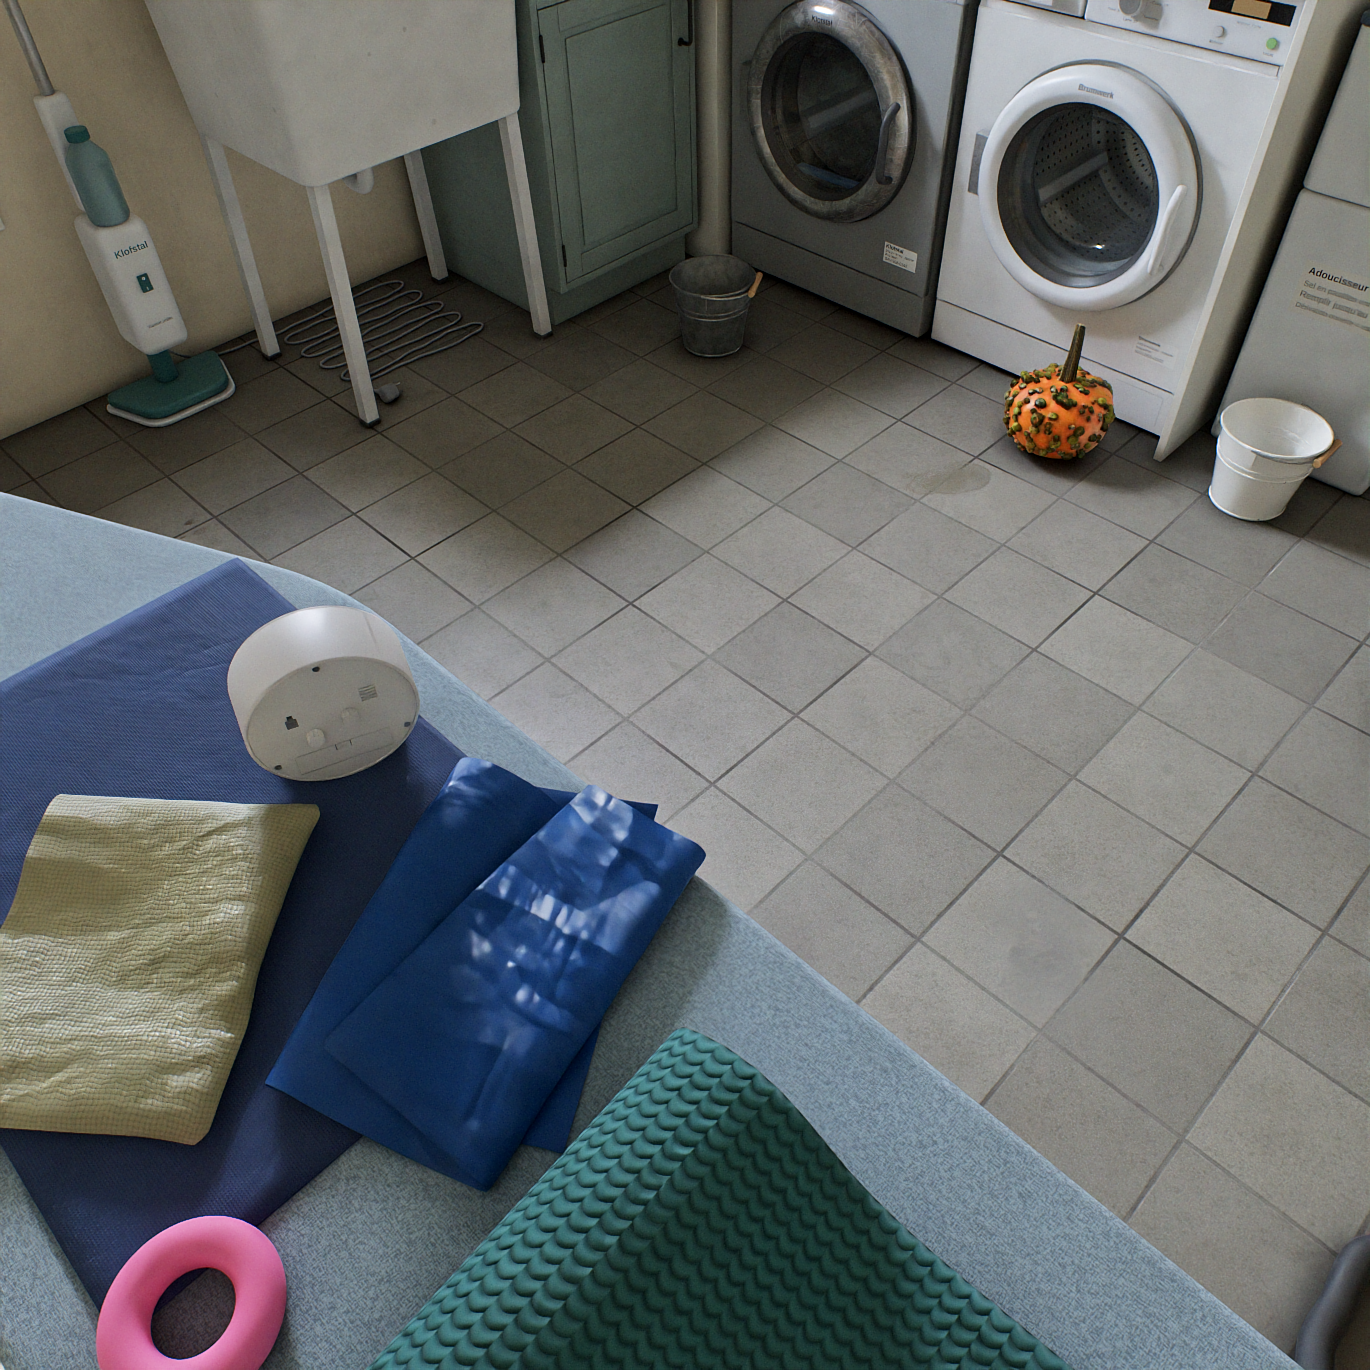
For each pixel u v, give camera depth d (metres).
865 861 1.677
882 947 1.578
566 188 2.514
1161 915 1.601
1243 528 2.173
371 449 2.426
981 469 2.322
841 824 1.723
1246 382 2.254
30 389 2.479
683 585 2.103
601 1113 0.494
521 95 2.382
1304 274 2.067
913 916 1.611
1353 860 1.656
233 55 2.003
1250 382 2.248
